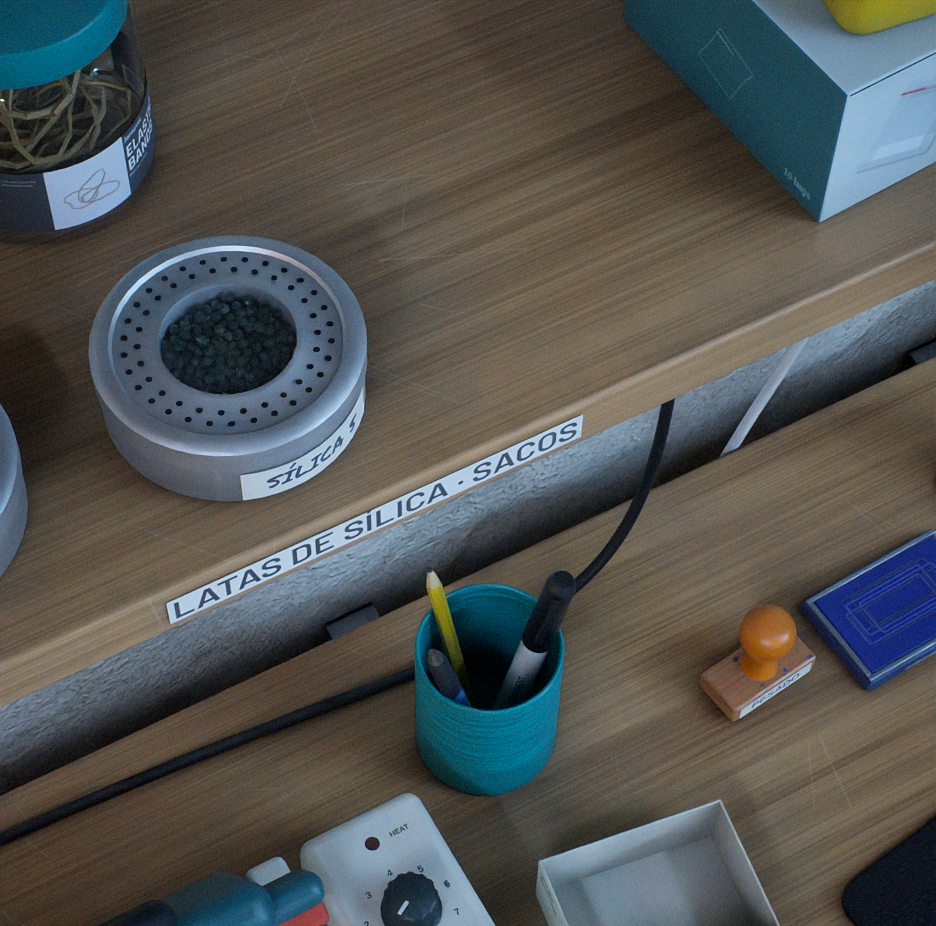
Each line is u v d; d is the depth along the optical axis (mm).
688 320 692
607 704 1146
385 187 721
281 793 1115
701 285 700
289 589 1189
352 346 647
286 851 1097
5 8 645
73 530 646
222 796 1113
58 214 691
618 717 1142
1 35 639
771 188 723
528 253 706
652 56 756
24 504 641
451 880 1011
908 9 674
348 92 744
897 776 1126
